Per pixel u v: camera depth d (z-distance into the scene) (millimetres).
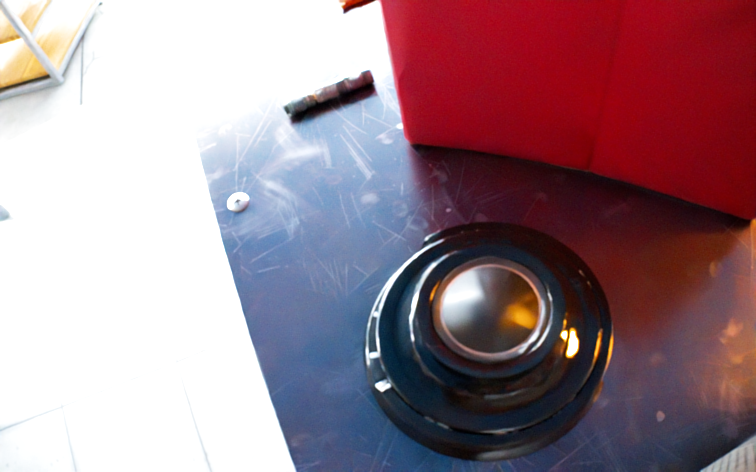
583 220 371
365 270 380
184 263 1302
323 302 373
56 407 1168
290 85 476
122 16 1887
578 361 293
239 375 1147
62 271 1354
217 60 511
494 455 301
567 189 385
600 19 262
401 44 327
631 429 299
